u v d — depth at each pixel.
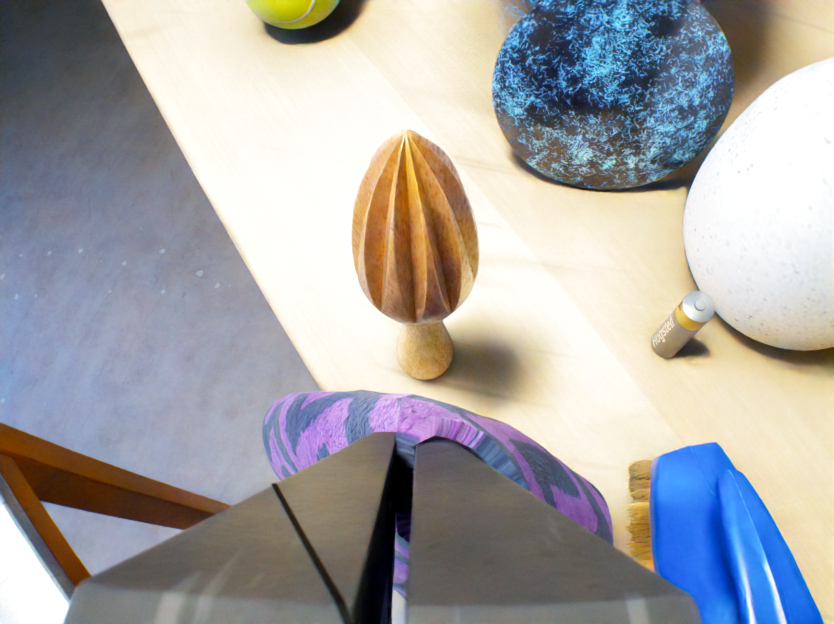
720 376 0.297
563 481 0.185
